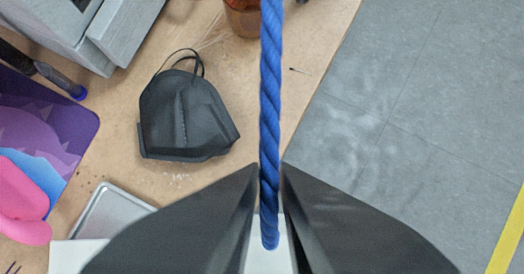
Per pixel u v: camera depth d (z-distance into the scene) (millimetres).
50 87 642
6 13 520
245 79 630
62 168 618
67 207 609
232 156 611
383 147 1407
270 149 129
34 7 433
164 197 606
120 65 597
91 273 72
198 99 577
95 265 74
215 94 584
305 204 104
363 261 76
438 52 1454
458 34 1462
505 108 1411
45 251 600
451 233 1350
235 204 104
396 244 82
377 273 72
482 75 1433
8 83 644
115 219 600
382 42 1469
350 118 1428
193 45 643
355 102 1437
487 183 1372
